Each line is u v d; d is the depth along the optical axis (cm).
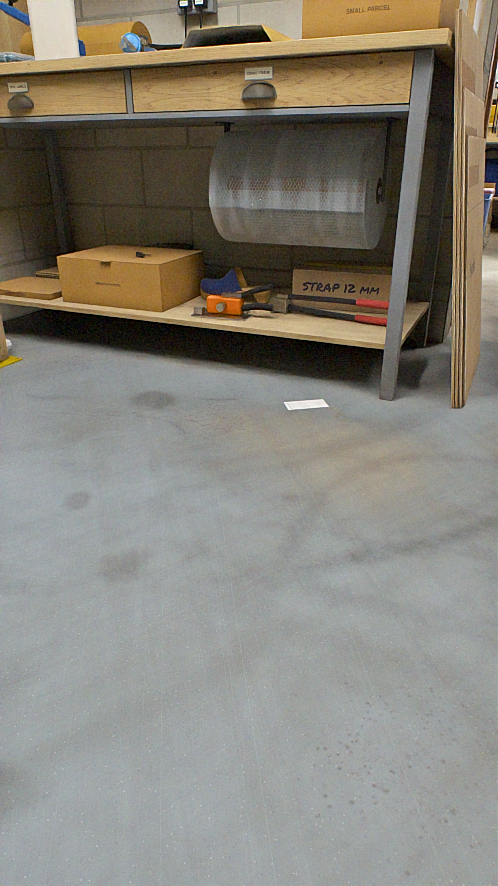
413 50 134.2
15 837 62.7
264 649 86.3
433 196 195.7
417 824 63.8
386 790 67.2
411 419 160.0
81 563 104.5
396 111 140.6
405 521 116.0
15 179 246.8
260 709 77.0
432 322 221.4
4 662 84.3
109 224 261.4
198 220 243.3
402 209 149.0
